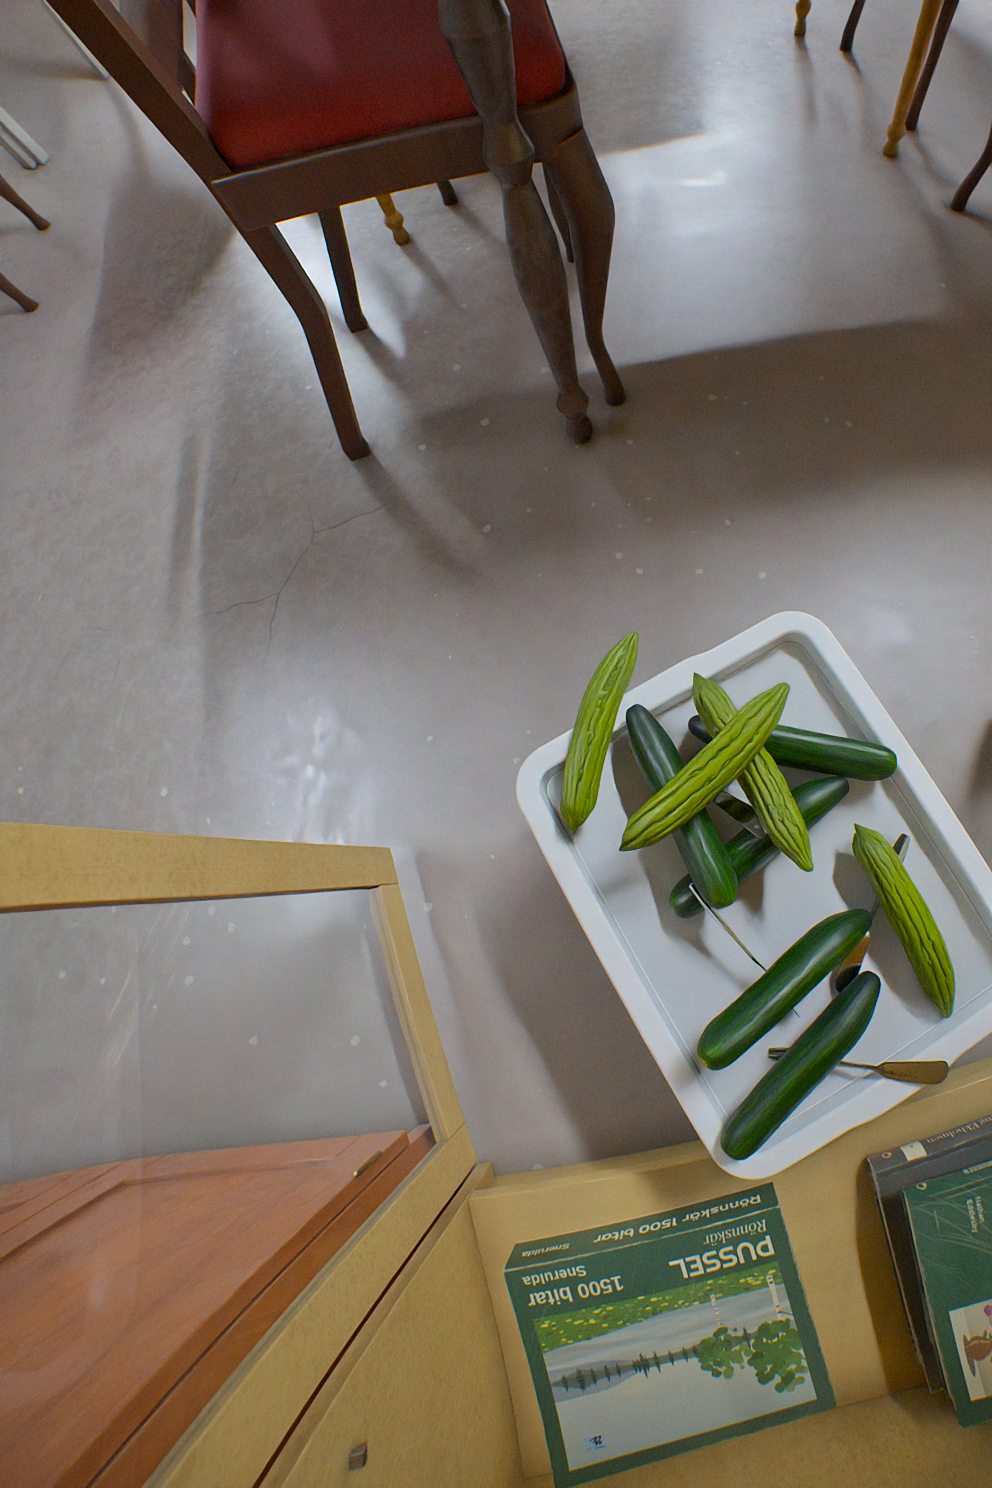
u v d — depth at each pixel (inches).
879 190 40.66
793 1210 21.16
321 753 30.90
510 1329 20.39
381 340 38.74
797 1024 19.11
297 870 19.98
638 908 20.28
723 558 32.40
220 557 34.75
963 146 42.17
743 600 31.69
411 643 32.21
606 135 44.48
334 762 30.73
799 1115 18.13
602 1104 25.79
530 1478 18.97
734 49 47.94
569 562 32.88
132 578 34.98
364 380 37.76
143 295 43.32
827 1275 20.36
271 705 31.82
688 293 38.01
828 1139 17.11
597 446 34.84
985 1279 17.27
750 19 49.44
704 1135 17.39
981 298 36.94
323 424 36.97
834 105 44.46
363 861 24.82
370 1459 12.88
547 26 17.74
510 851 29.03
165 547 35.39
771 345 36.31
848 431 34.20
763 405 35.01
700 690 19.29
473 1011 27.16
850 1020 17.33
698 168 42.30
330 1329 12.86
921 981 18.33
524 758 30.18
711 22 49.63
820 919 20.02
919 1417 17.98
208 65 17.57
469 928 28.18
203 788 30.82
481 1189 23.38
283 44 17.25
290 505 35.35
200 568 34.67
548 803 20.93
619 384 34.17
